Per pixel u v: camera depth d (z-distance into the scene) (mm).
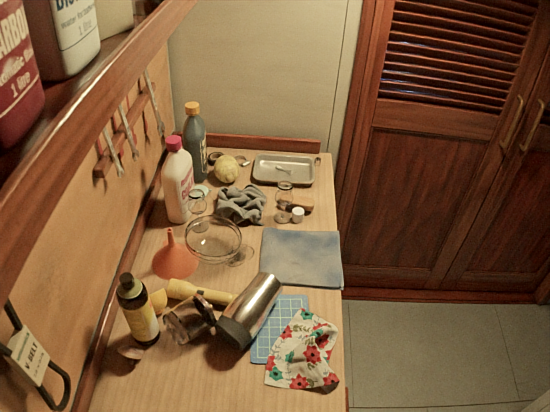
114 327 896
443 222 1781
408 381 1753
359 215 1780
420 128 1443
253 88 1293
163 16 539
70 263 686
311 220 1170
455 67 1275
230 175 1221
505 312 2024
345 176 1512
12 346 459
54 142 303
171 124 1300
